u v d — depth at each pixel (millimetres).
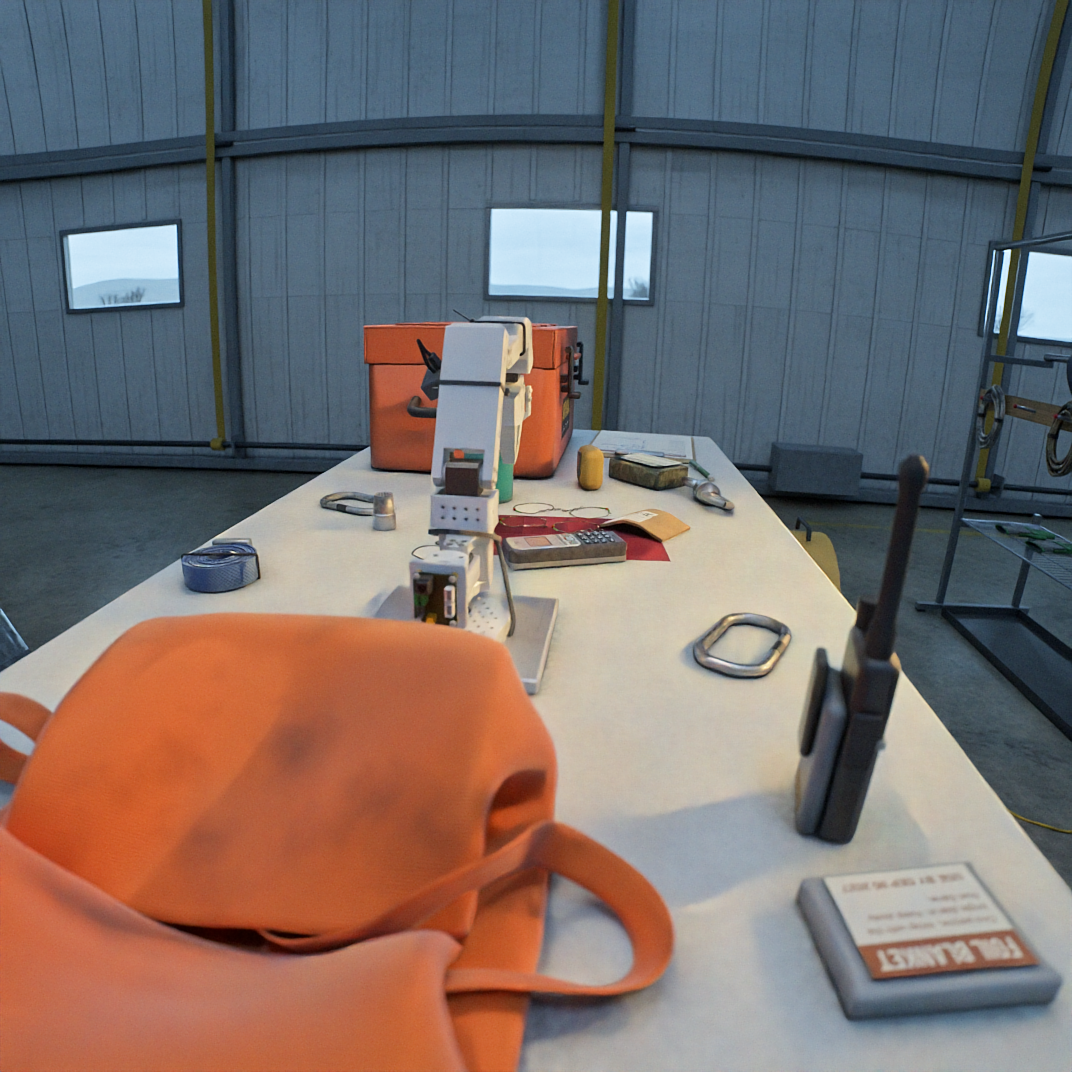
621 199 4284
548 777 353
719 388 4680
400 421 1156
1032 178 3914
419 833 273
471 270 4590
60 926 216
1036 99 3739
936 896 287
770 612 661
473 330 570
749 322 4511
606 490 1109
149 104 4373
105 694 316
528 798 356
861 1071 228
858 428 4659
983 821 363
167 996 195
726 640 601
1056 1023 244
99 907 249
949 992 243
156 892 278
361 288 4688
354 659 366
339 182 4467
